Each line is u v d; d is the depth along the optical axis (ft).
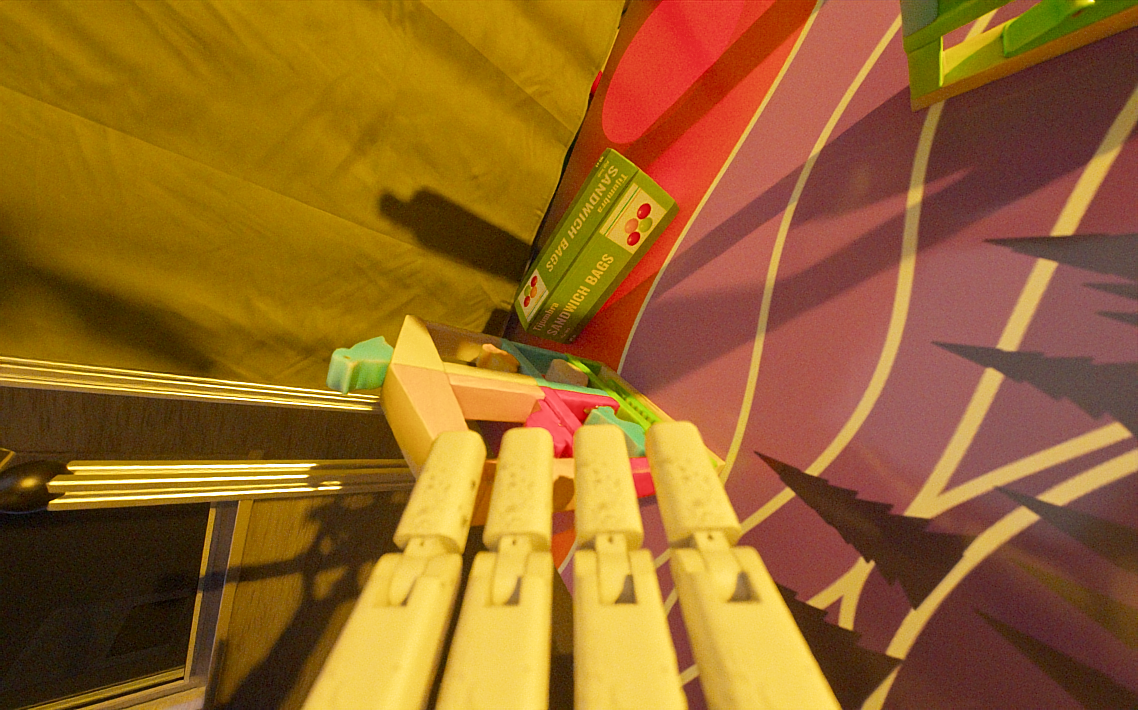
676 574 0.197
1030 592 0.371
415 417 0.370
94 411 2.066
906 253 0.511
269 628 3.367
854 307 0.550
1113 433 0.349
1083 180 0.393
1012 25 0.432
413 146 1.125
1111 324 0.362
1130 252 0.360
